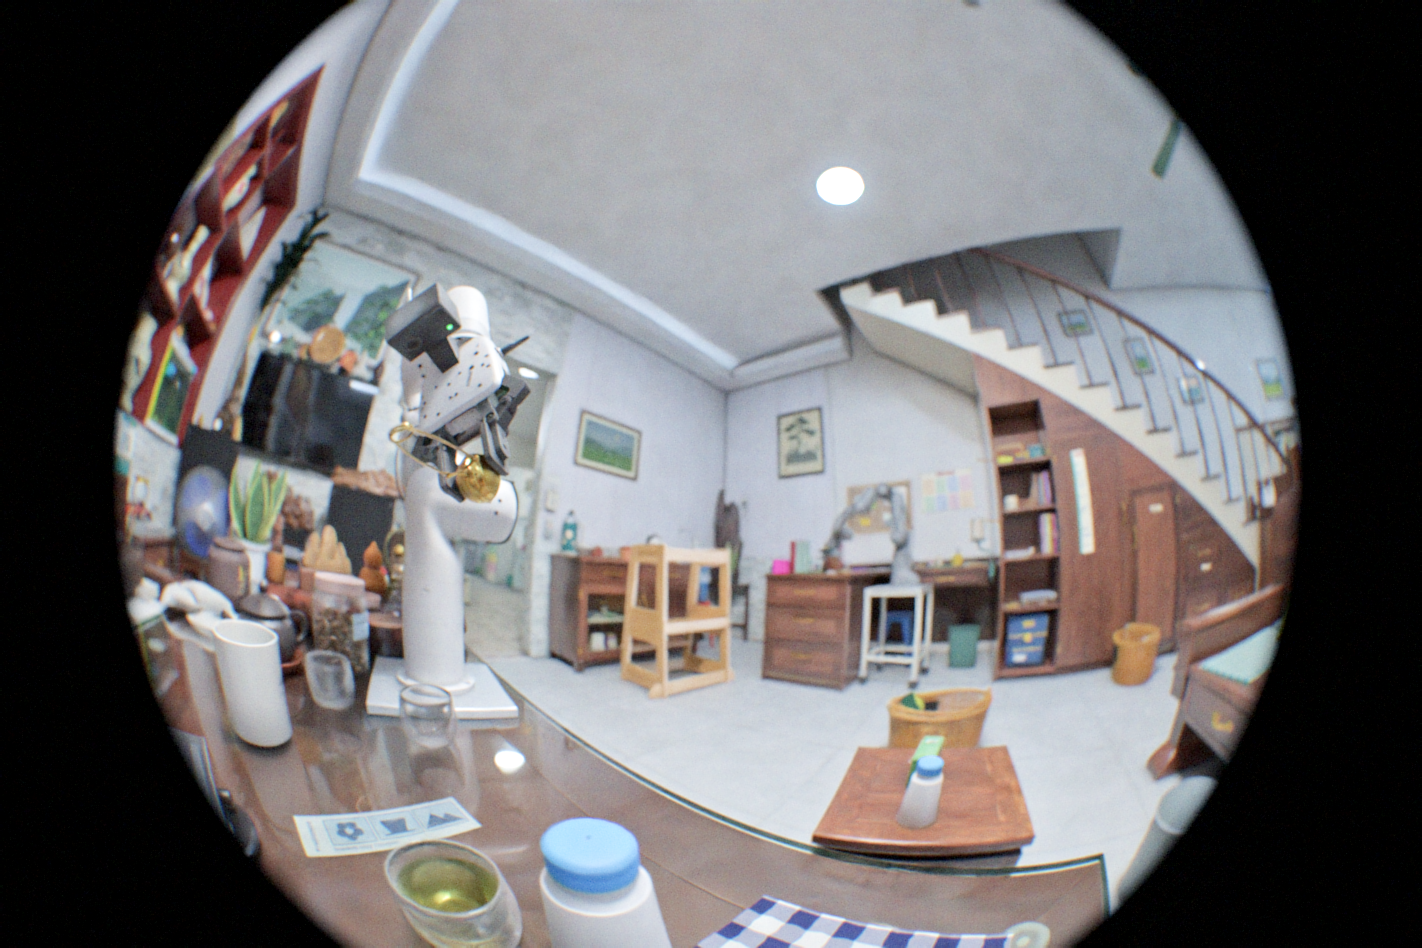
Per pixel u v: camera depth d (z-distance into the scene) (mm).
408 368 378
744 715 1699
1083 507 1486
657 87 1260
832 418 3728
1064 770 557
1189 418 1204
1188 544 840
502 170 1687
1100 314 1919
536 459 2803
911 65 875
